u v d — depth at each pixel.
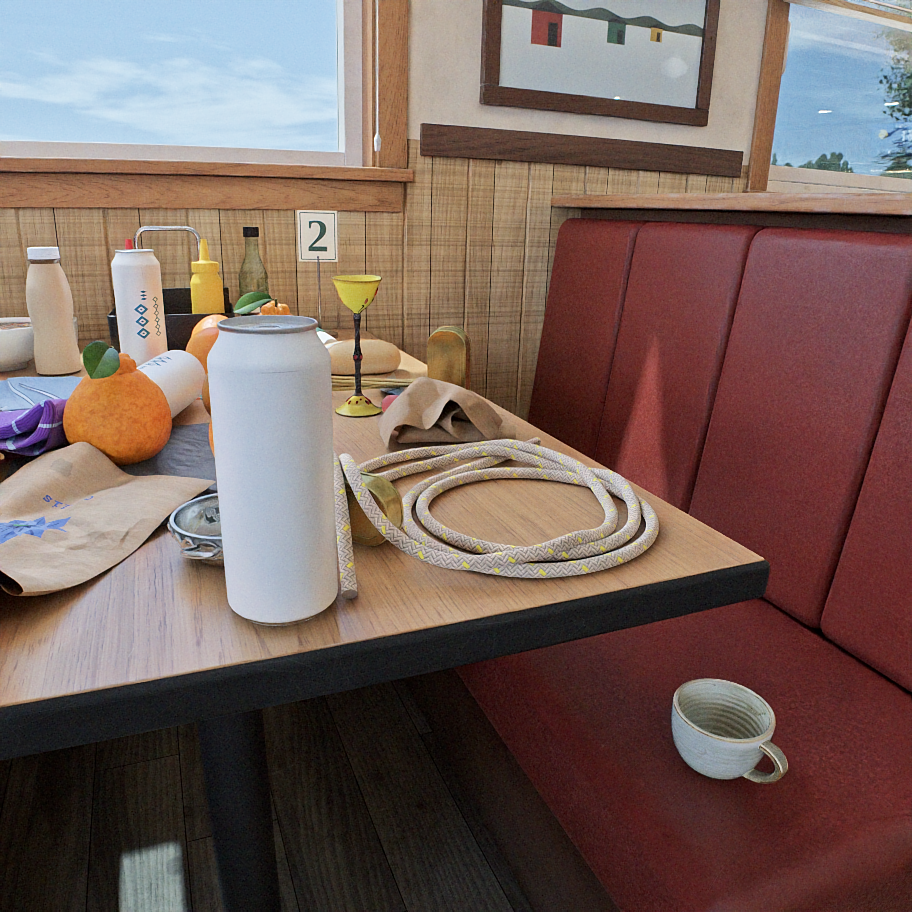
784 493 0.995
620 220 1.378
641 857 0.659
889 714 0.803
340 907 1.050
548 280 1.618
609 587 0.471
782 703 0.822
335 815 1.219
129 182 1.235
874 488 0.867
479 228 1.519
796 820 0.656
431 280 1.515
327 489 0.406
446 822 1.212
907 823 0.655
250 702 0.387
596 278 1.417
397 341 1.528
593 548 0.508
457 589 0.464
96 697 0.354
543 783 0.840
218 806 0.703
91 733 0.357
